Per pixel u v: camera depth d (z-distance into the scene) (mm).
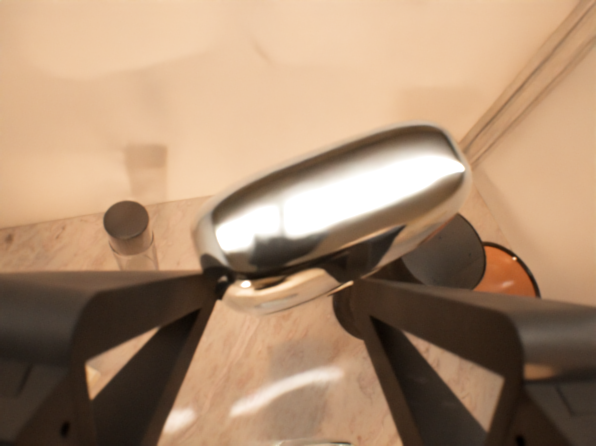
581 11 451
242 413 447
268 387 468
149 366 87
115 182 478
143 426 74
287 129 500
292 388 474
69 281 57
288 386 474
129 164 458
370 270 104
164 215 544
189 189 546
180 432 421
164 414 83
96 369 431
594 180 516
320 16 363
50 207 476
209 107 422
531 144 598
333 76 442
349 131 549
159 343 94
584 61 497
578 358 51
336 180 87
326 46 399
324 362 498
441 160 91
